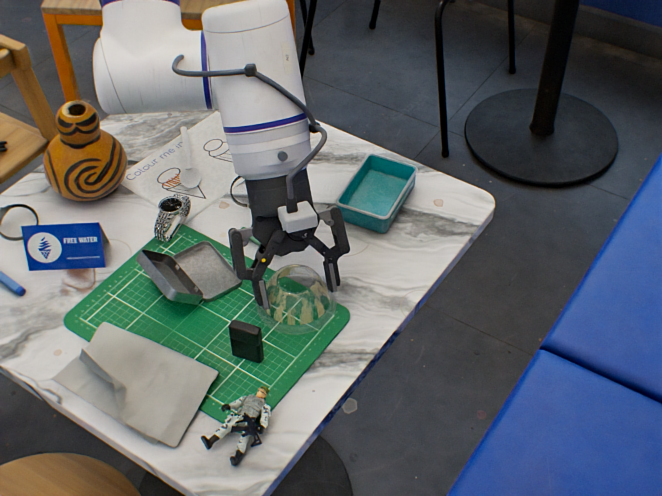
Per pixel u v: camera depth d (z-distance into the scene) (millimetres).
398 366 1998
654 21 2750
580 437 1325
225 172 1333
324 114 2631
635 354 1432
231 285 1173
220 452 1004
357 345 1107
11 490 1291
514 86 2717
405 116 2621
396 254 1213
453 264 1218
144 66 1114
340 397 1055
